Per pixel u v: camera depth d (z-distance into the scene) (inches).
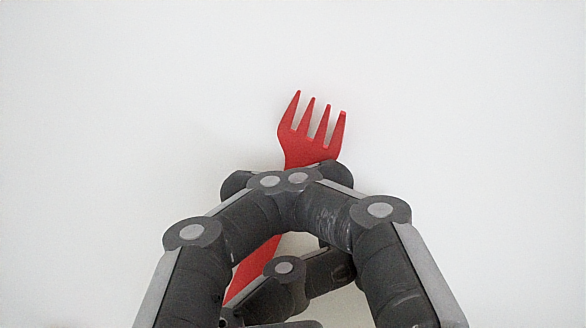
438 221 8.57
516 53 6.85
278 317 6.76
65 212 11.45
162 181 10.05
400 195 8.54
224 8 7.80
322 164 6.82
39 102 9.98
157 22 8.28
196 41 8.24
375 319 4.61
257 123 8.68
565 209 7.77
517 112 7.25
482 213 8.24
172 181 9.97
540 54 6.77
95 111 9.65
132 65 8.86
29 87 9.86
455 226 8.52
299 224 6.32
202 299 4.80
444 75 7.29
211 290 5.00
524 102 7.15
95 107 9.60
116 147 9.96
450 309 4.21
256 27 7.80
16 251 12.82
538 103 7.09
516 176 7.74
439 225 8.61
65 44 9.07
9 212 12.08
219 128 8.97
